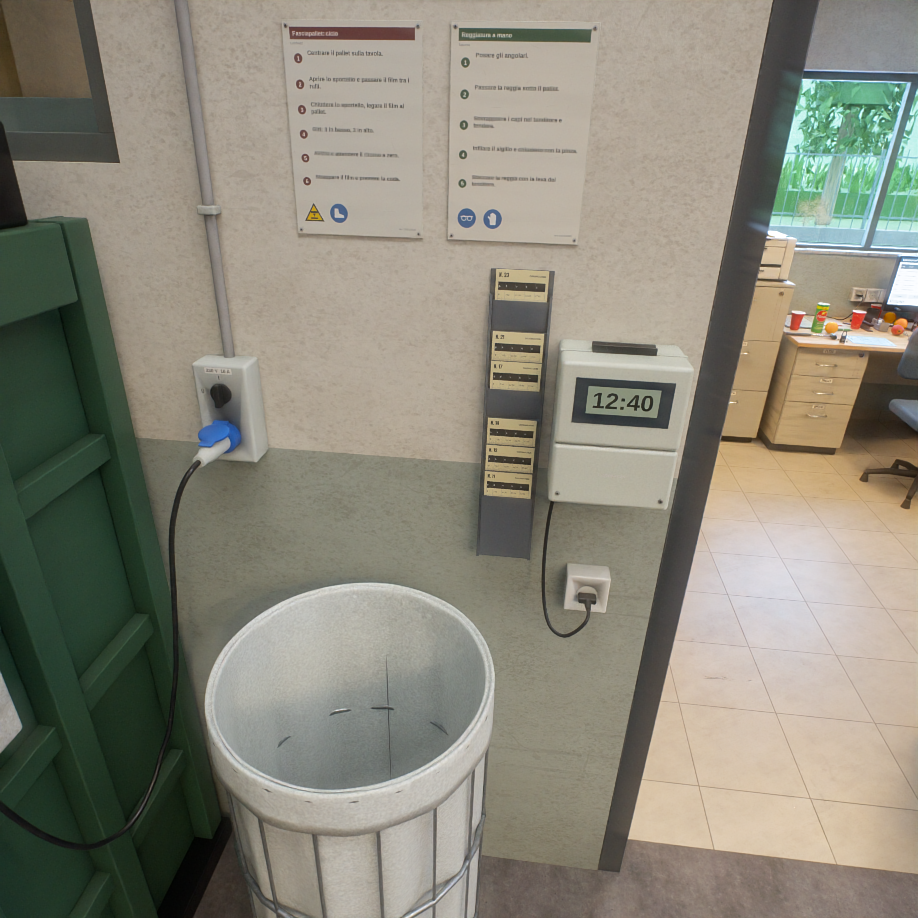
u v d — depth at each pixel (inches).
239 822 41.53
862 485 147.75
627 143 37.22
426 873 41.25
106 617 49.75
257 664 46.75
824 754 81.21
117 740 52.34
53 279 37.97
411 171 39.15
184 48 36.93
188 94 38.05
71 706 43.46
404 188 39.63
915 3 141.83
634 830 71.59
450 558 51.85
